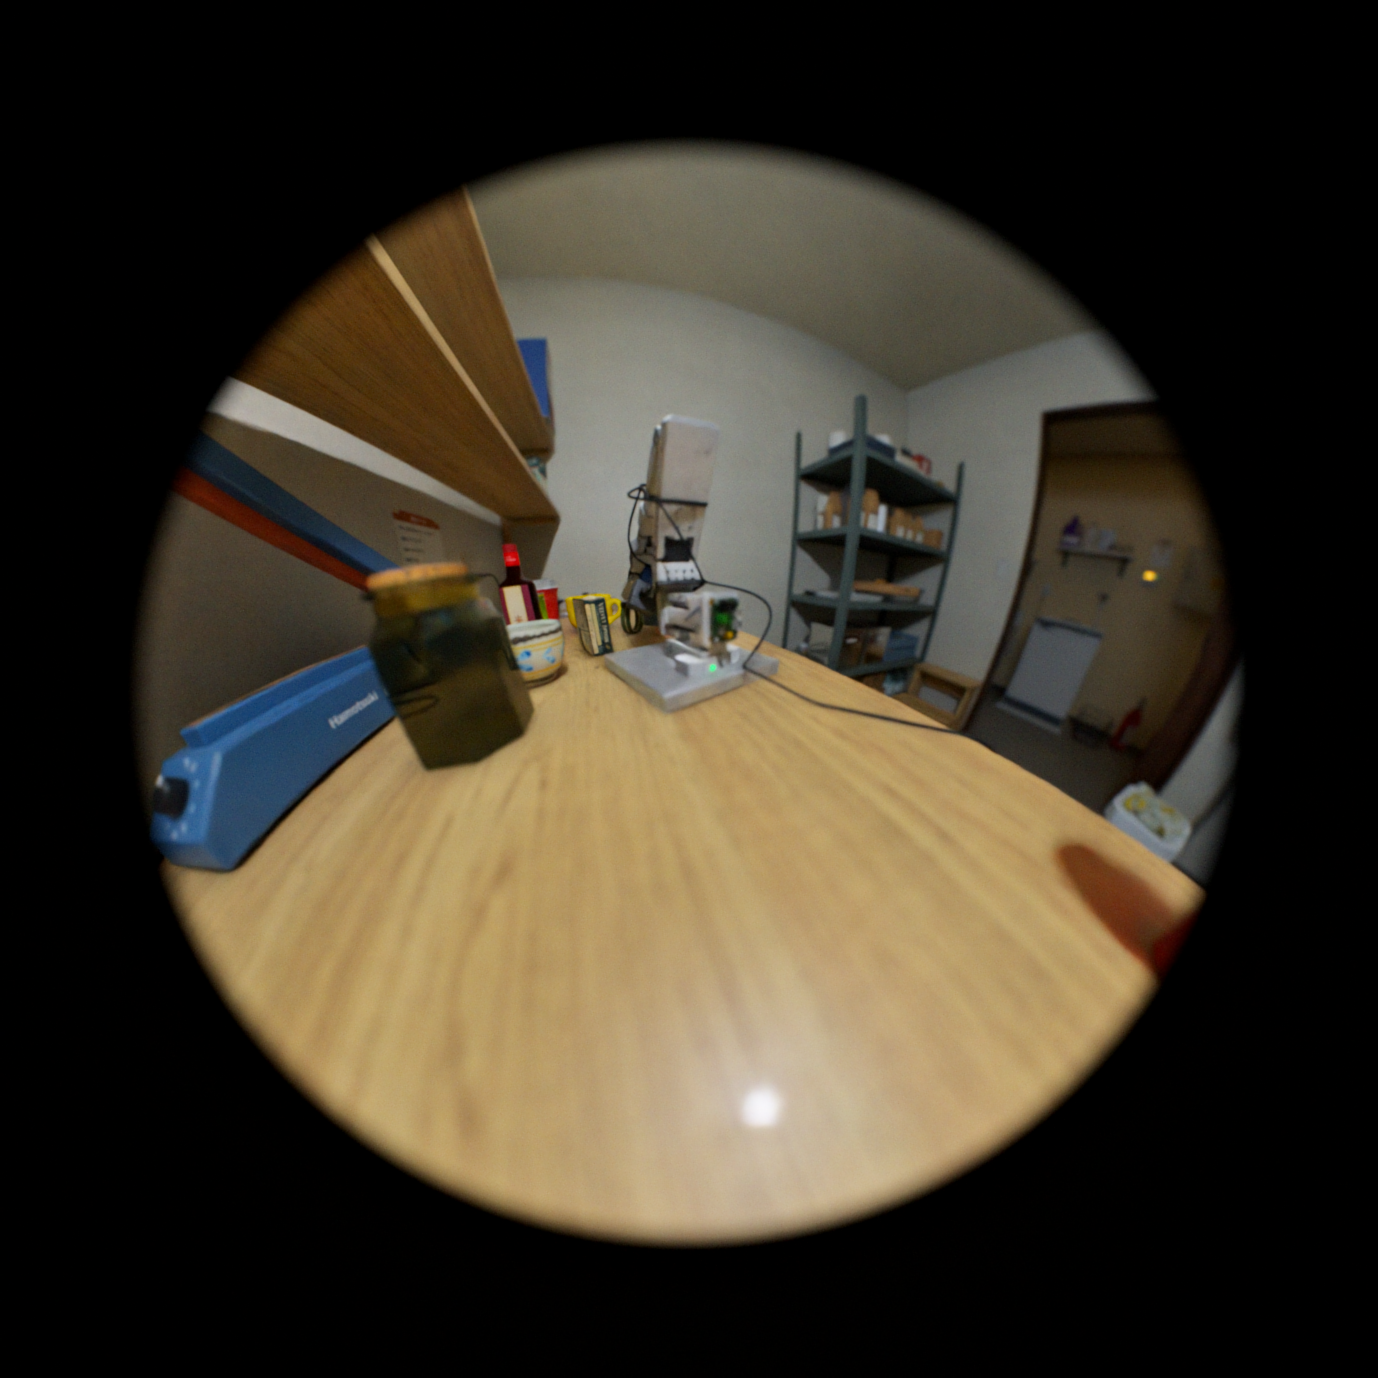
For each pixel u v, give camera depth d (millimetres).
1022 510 810
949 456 1056
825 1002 52
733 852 105
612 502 1023
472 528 661
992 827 94
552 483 912
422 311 87
